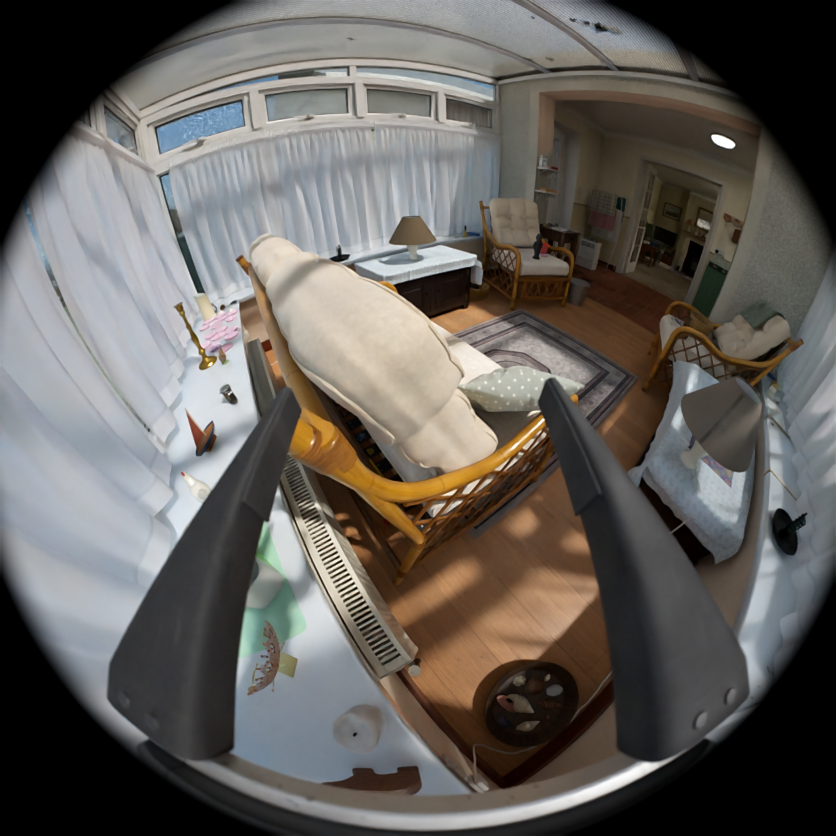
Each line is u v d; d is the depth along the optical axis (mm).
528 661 622
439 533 736
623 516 52
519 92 1418
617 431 1277
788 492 366
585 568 826
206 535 52
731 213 1413
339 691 292
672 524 690
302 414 286
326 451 248
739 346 884
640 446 1192
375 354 221
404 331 224
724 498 539
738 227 1429
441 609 786
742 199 1152
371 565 906
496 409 613
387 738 232
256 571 398
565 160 2542
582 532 931
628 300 2633
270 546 480
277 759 170
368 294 239
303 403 292
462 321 2120
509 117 1713
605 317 2239
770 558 271
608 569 50
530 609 754
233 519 57
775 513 337
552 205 3043
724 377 1012
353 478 301
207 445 643
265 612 382
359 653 363
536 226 2198
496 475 692
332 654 341
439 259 1892
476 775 229
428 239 1704
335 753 201
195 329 1305
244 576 56
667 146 1591
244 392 836
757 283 833
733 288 1034
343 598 496
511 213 2127
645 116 1177
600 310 2349
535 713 476
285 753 184
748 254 801
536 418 641
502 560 896
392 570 893
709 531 521
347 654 343
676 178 2981
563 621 702
